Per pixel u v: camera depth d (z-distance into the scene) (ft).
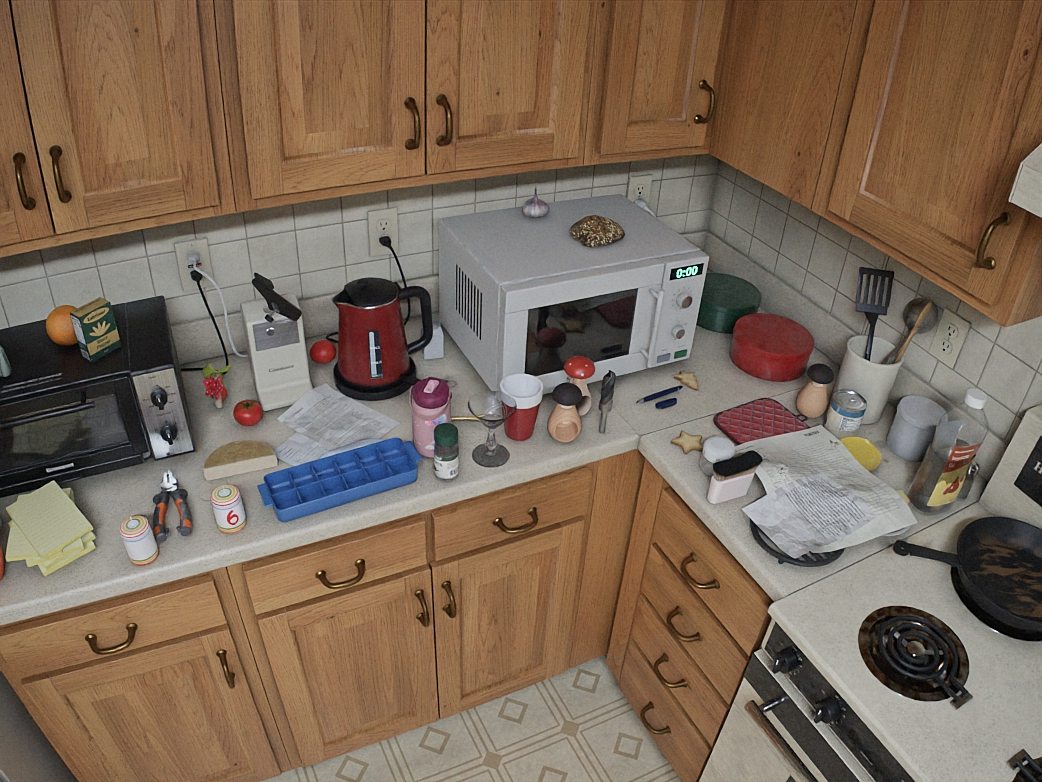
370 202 5.654
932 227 3.975
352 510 4.504
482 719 6.626
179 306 5.375
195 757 5.025
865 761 3.685
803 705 4.070
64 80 3.379
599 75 4.844
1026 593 4.133
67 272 4.839
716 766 5.011
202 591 4.248
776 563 4.363
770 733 4.033
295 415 5.174
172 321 5.409
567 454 5.051
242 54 3.738
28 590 3.767
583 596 6.178
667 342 5.770
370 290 5.160
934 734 3.450
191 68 3.653
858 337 5.517
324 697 5.306
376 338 5.176
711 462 4.894
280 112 4.020
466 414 5.325
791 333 6.024
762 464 4.870
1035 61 3.167
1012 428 4.829
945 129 3.724
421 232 5.990
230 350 5.713
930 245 3.990
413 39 4.116
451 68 4.312
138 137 3.712
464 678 5.988
